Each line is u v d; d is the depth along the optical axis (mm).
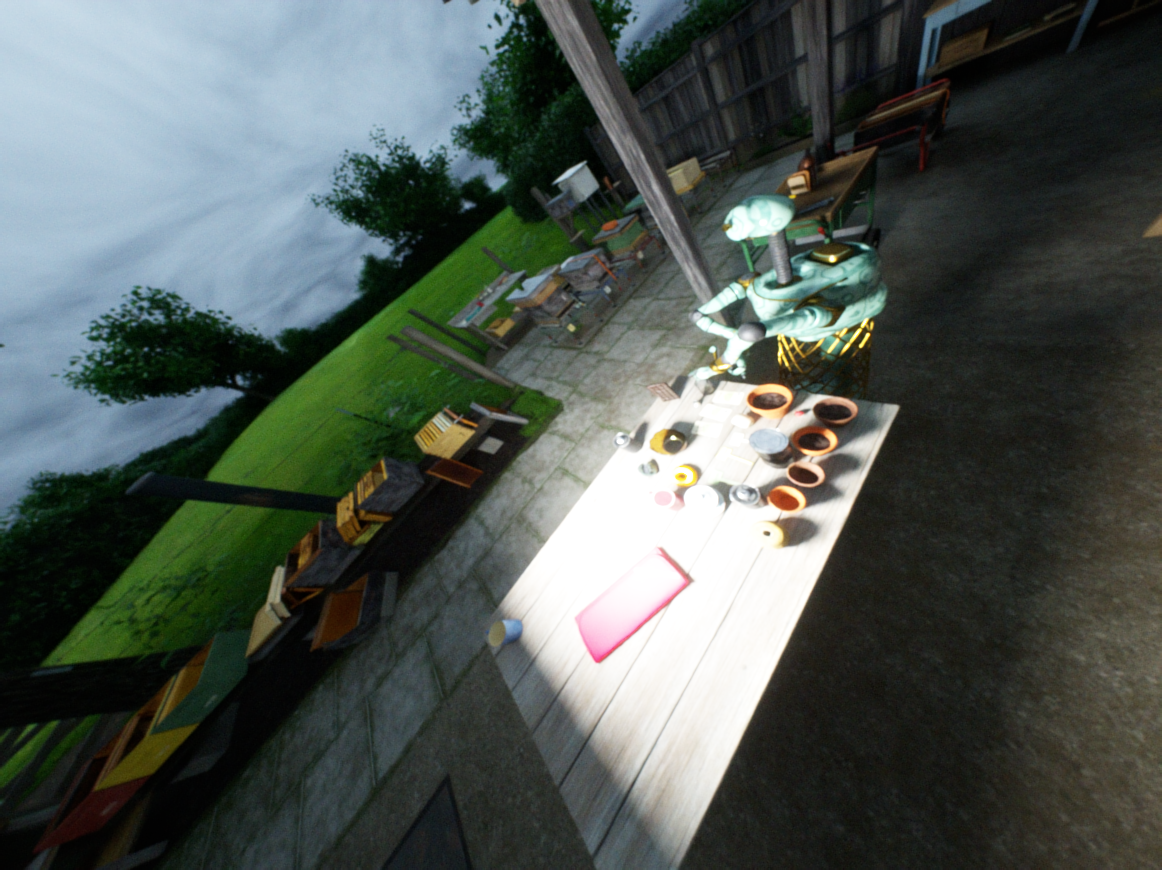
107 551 11008
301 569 2274
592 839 643
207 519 8606
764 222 673
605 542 1070
